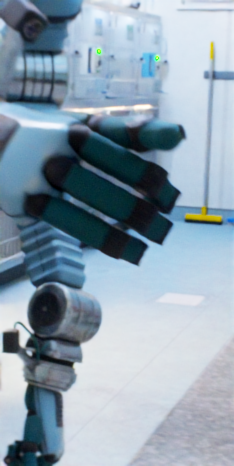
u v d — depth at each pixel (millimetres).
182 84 6832
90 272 5055
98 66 5232
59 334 1069
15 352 1021
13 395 3075
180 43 6790
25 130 443
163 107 6902
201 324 4048
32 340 1085
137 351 3617
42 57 1177
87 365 3421
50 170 423
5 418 2867
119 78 5961
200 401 420
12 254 4766
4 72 522
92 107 5558
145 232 427
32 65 1167
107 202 422
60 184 425
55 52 1187
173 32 6794
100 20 5432
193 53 6772
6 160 443
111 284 4778
